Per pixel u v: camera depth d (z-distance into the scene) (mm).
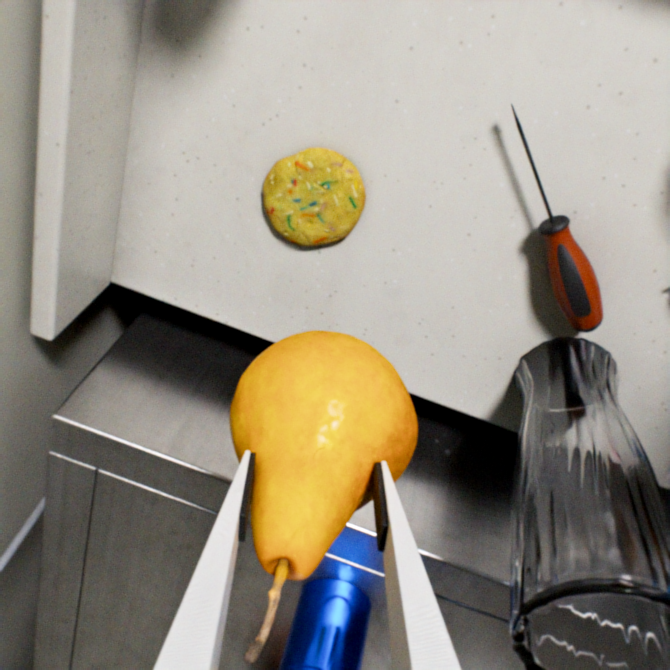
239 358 526
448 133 380
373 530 430
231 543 183
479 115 372
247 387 242
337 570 454
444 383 475
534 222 399
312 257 441
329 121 390
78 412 434
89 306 517
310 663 407
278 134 400
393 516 201
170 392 474
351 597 450
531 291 423
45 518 487
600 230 393
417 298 442
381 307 451
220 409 475
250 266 454
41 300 402
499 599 437
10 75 313
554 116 364
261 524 210
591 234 396
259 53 377
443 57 359
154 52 388
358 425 227
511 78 358
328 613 436
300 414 225
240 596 492
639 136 362
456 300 437
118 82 377
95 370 469
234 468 436
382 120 384
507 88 361
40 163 352
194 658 147
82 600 537
